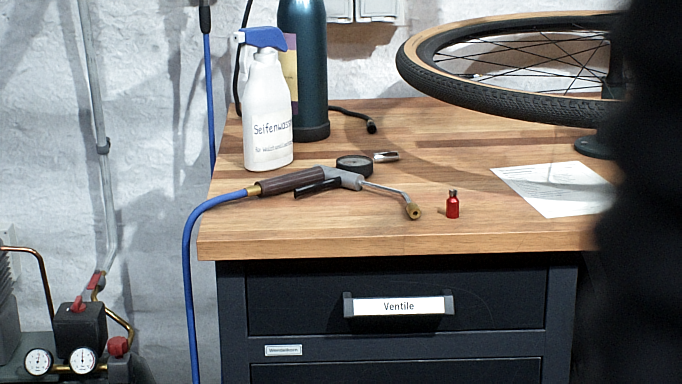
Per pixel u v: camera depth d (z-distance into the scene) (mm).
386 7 1737
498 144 1577
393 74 1905
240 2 1843
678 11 85
